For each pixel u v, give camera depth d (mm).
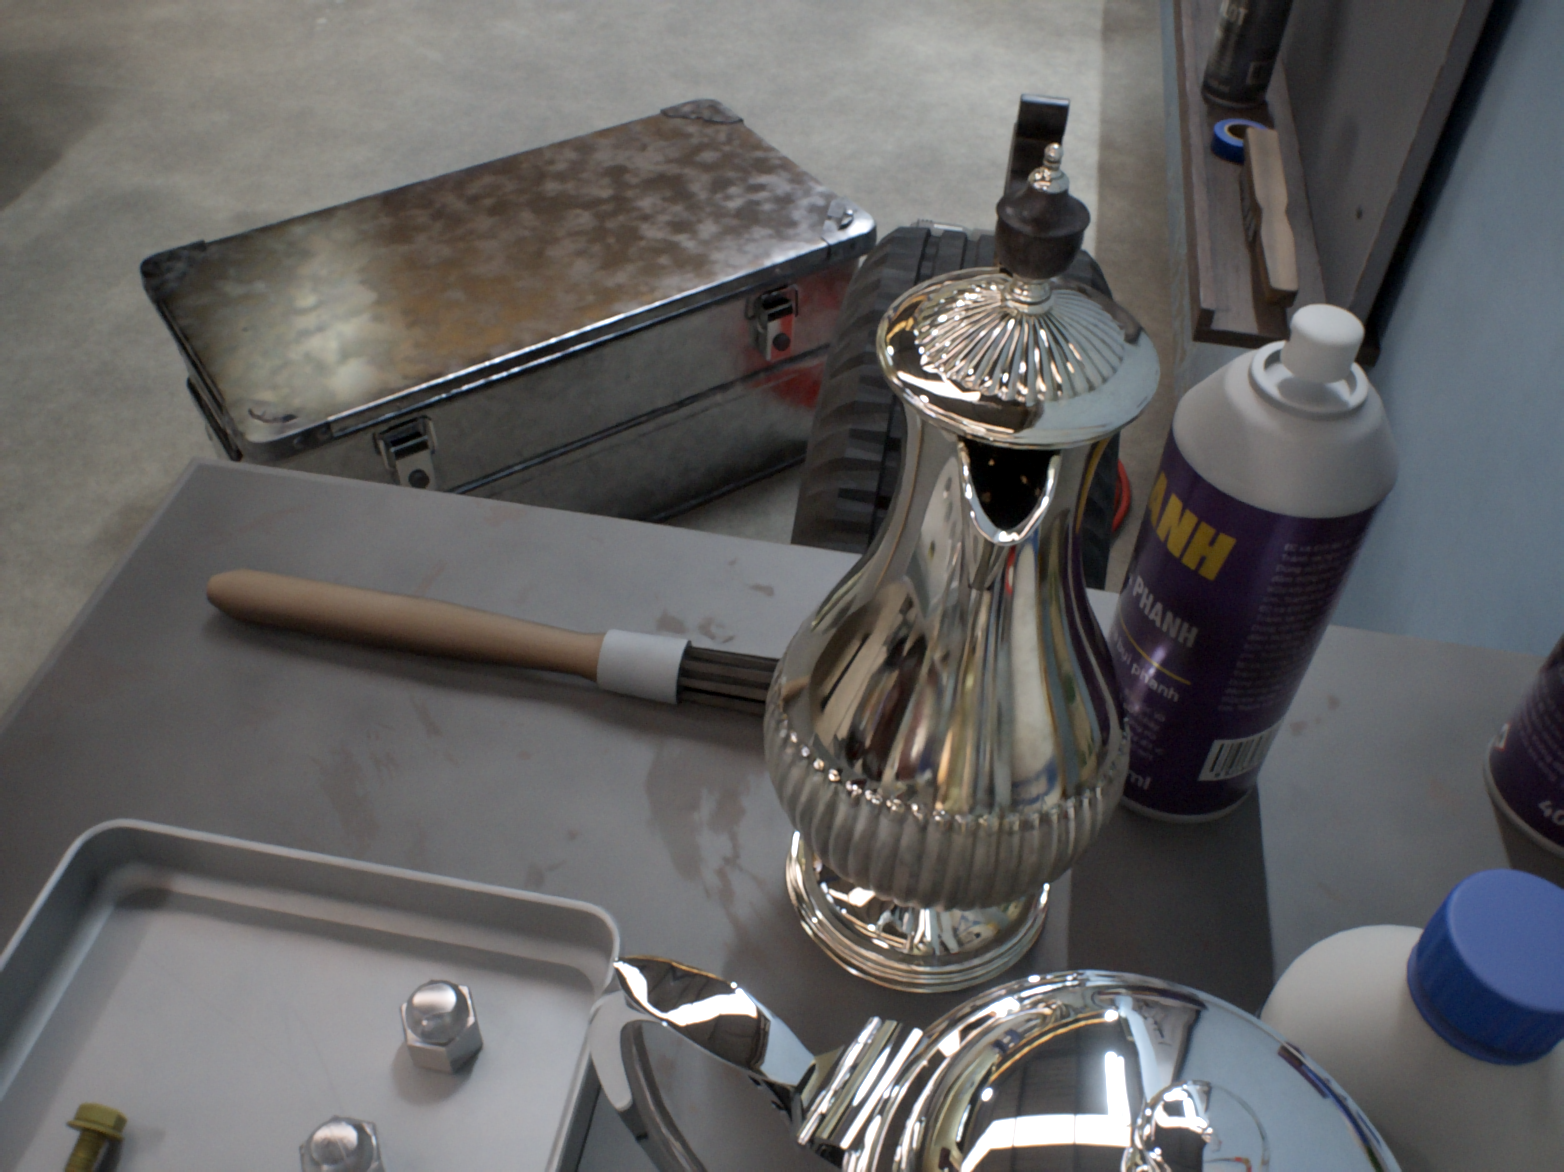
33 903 443
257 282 1581
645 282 1606
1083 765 364
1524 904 269
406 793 479
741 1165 393
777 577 559
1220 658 419
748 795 483
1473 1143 276
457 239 1657
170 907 440
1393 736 512
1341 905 460
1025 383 286
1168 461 402
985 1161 213
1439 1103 277
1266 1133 215
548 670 509
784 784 390
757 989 432
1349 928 454
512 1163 387
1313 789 493
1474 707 523
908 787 356
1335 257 1118
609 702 511
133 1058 404
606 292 1589
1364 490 376
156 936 432
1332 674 532
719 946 442
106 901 439
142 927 434
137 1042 408
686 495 1828
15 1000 404
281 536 566
